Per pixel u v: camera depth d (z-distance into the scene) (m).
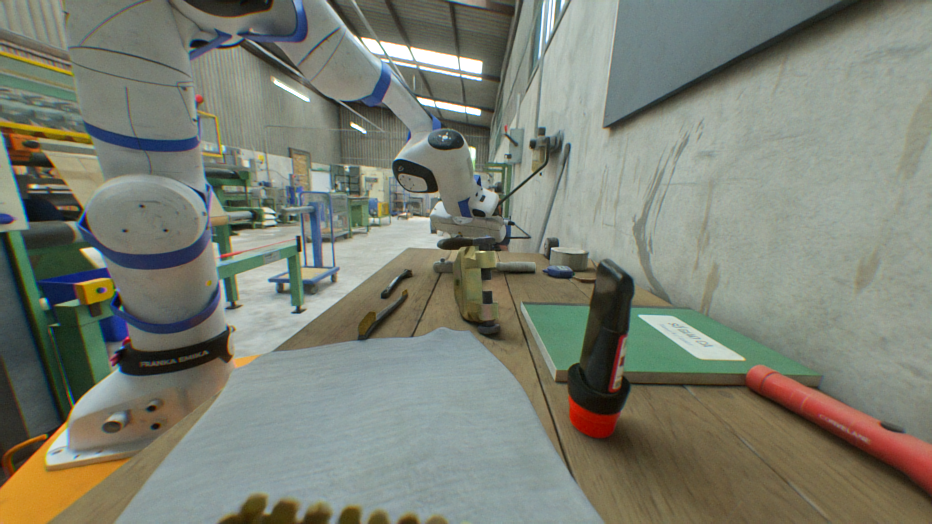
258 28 0.471
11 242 1.016
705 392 0.317
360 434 0.240
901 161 0.293
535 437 0.246
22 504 0.362
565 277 0.744
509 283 0.679
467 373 0.329
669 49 0.629
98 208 0.339
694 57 0.554
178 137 0.423
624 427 0.263
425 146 0.599
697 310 0.549
